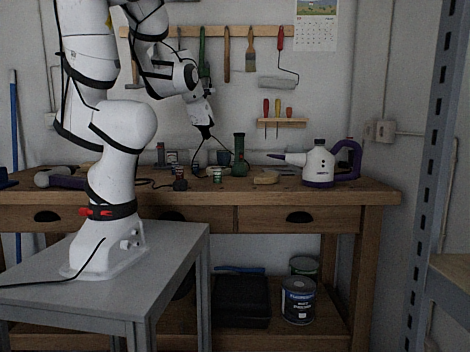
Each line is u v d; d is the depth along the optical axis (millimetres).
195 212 1107
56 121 694
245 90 1530
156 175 1320
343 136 1570
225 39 1441
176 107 1550
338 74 1510
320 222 1110
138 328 527
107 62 633
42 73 1524
